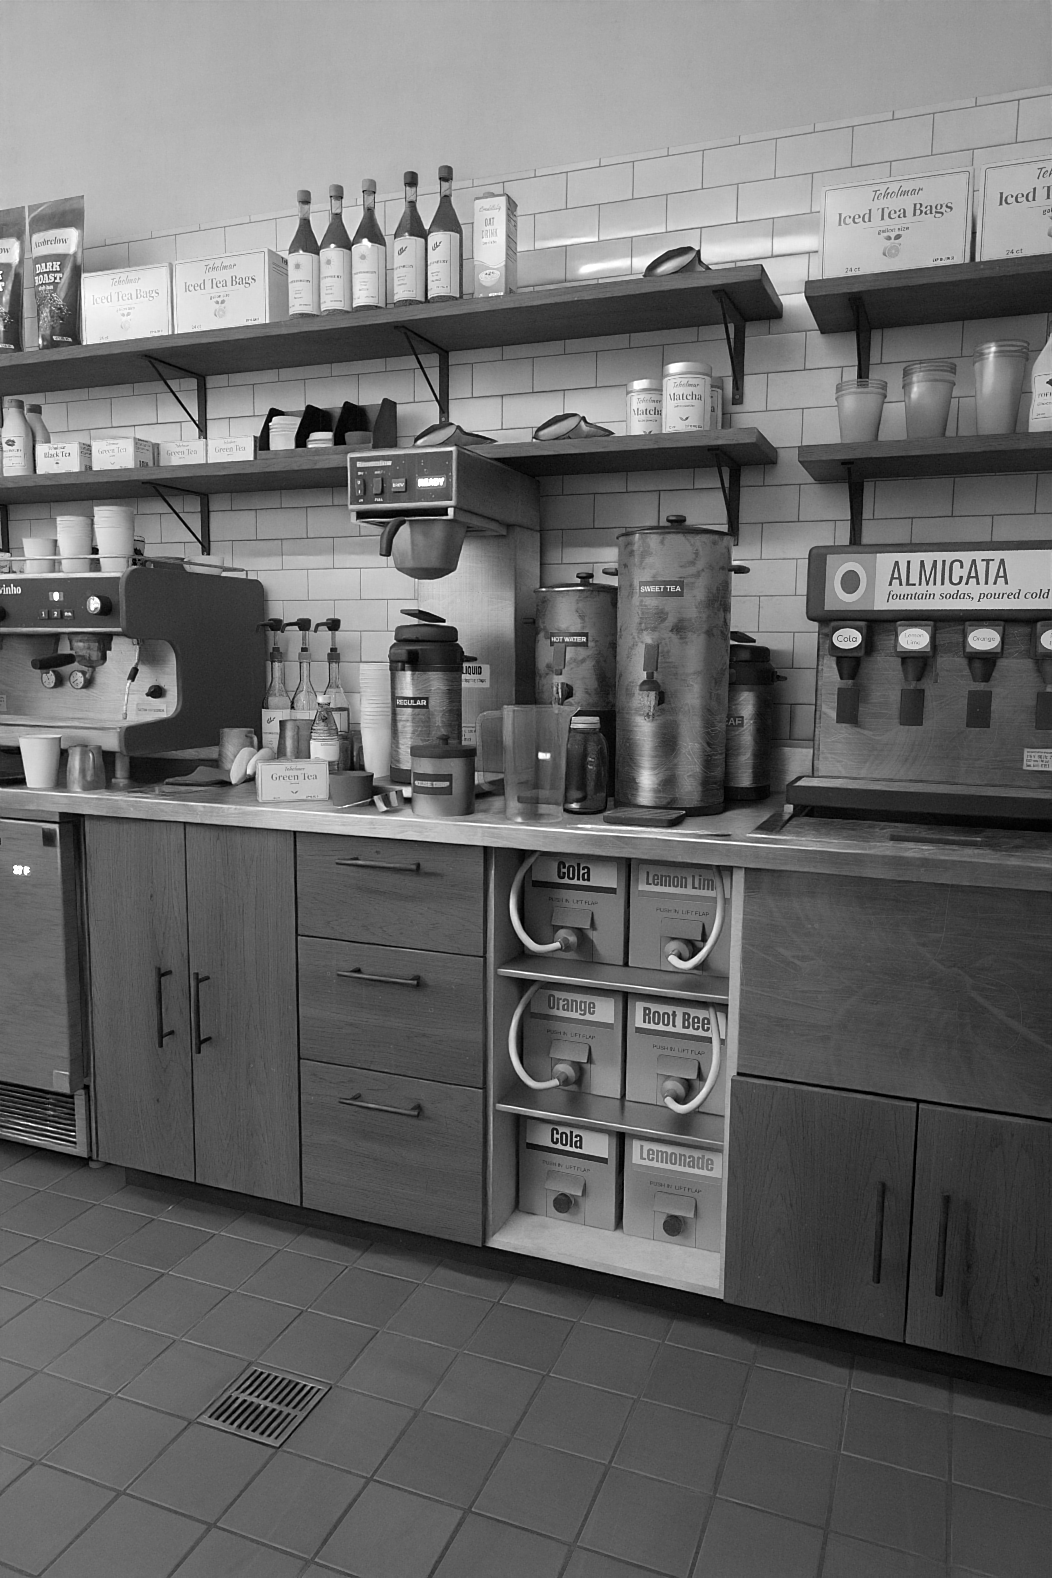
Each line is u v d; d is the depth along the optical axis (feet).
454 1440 5.515
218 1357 6.144
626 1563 4.786
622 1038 6.757
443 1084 6.711
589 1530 4.958
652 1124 6.433
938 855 5.496
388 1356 6.167
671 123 7.737
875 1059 5.792
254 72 8.892
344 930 6.847
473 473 7.022
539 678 7.615
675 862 6.481
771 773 7.959
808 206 7.467
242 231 9.097
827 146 7.379
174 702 8.573
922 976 5.655
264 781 7.144
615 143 7.896
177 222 9.320
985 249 6.445
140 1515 5.018
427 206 8.475
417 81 8.391
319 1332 6.377
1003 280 6.410
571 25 7.915
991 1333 5.669
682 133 7.717
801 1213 5.970
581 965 6.682
